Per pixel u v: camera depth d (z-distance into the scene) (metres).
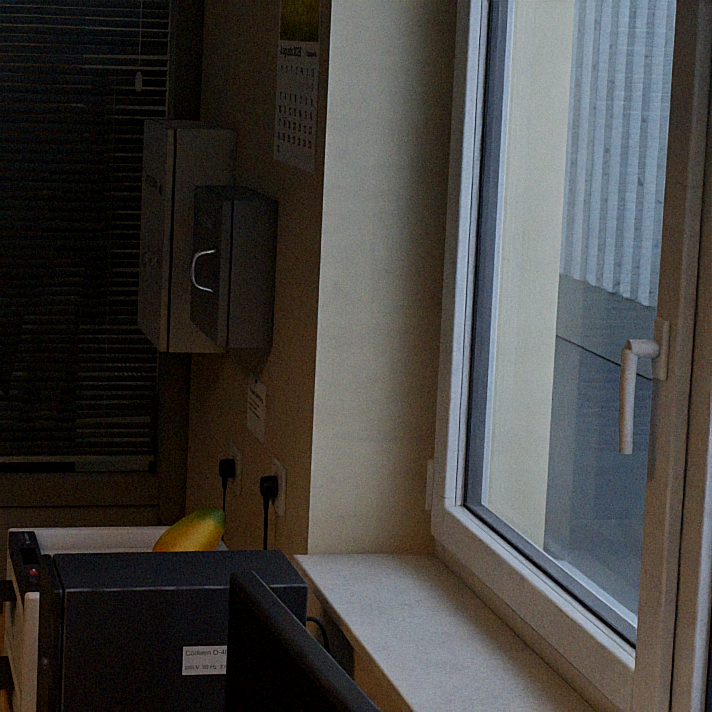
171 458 3.965
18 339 3.901
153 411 3.972
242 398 3.406
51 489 3.927
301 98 2.978
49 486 3.926
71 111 3.875
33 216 3.882
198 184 3.494
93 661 2.460
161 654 2.476
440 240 2.871
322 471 2.876
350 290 2.853
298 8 3.011
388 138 2.838
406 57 2.830
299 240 2.979
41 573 2.579
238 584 2.314
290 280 3.037
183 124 3.617
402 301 2.870
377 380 2.877
